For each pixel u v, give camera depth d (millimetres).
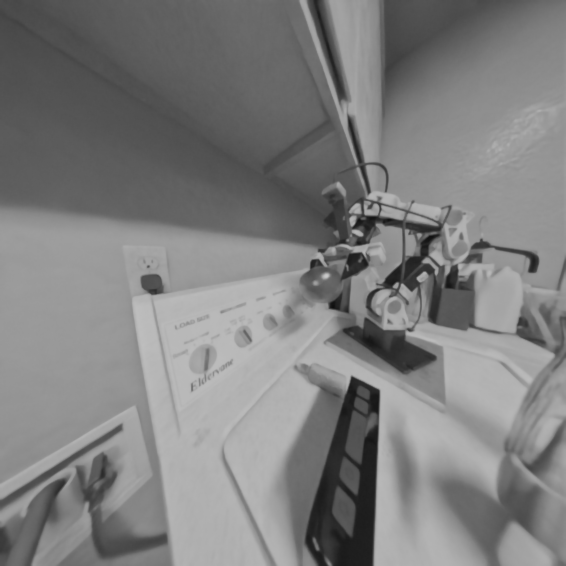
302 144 391
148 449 304
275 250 612
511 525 86
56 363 206
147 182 273
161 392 191
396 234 1040
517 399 227
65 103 195
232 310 324
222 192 400
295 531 122
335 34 201
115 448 316
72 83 198
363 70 366
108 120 227
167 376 203
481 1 679
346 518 90
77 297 218
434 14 731
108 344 248
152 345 203
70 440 220
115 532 268
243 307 348
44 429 201
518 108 653
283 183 608
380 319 362
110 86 225
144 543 297
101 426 244
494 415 206
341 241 304
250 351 317
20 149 173
